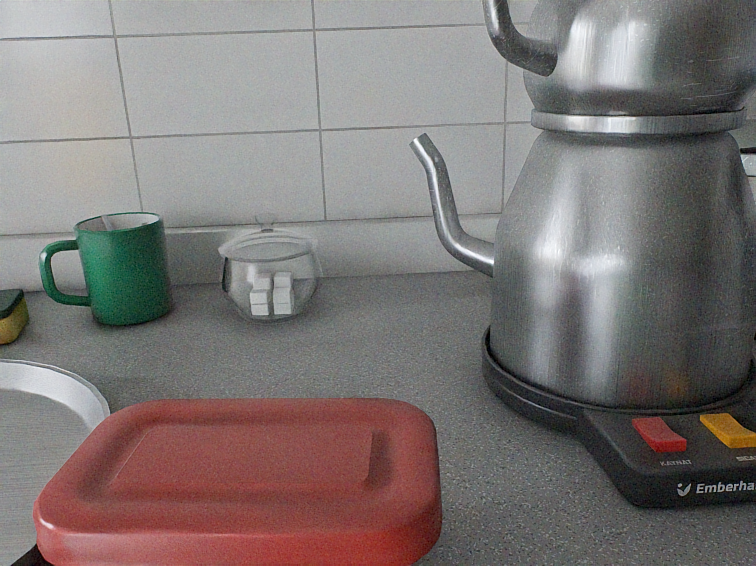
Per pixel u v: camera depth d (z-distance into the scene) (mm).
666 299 359
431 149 468
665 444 339
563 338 387
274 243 705
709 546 310
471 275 710
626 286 361
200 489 247
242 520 226
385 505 231
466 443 400
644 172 358
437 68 672
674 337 366
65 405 458
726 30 331
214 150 687
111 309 591
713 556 304
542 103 392
